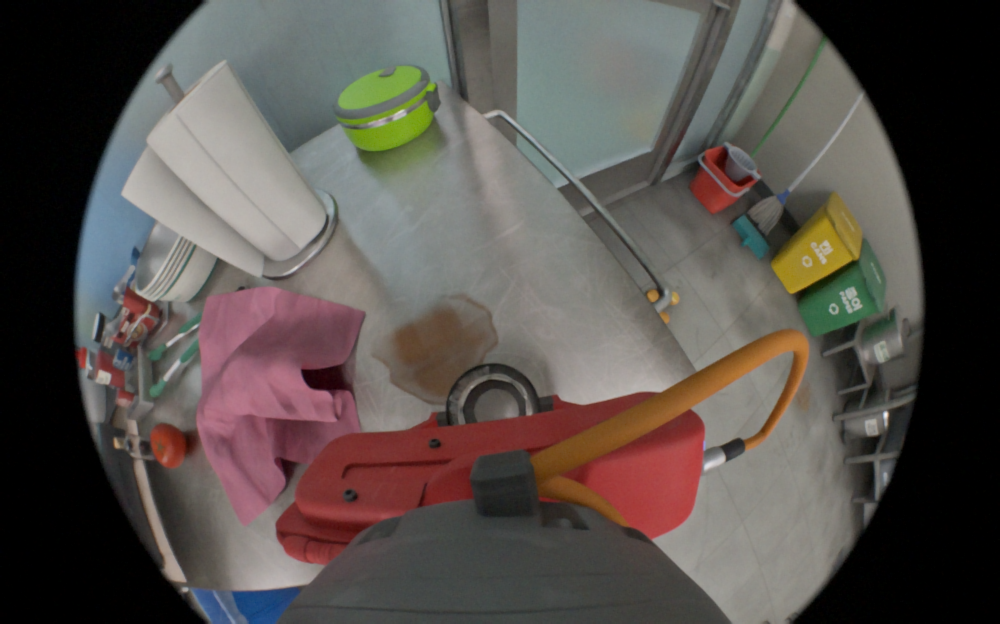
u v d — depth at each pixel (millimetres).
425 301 290
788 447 881
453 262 304
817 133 767
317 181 366
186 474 212
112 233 278
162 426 194
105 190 204
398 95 305
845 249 694
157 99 979
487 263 302
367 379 264
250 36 1216
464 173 350
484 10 357
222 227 238
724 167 1351
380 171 361
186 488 204
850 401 849
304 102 1317
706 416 989
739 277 1203
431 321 281
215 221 227
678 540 813
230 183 184
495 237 313
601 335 271
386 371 266
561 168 376
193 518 188
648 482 89
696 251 1259
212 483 214
